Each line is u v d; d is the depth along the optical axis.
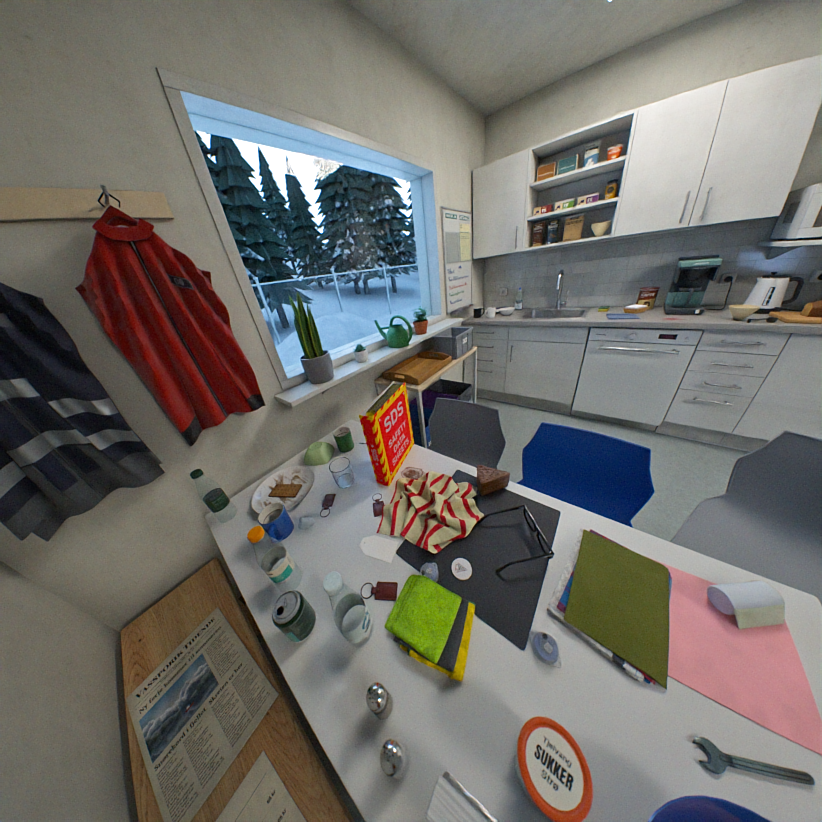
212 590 0.883
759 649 0.379
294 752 0.525
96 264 0.594
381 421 0.768
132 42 0.582
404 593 0.556
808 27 0.971
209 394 0.848
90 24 0.521
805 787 0.255
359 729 0.386
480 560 0.598
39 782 0.380
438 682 0.424
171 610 0.835
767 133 1.083
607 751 0.327
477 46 1.291
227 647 0.718
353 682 0.439
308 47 0.905
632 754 0.320
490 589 0.540
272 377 1.100
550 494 1.005
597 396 1.949
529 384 2.282
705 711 0.338
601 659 0.414
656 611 0.444
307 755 0.519
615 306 2.034
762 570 0.674
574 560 0.550
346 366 1.345
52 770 0.411
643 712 0.352
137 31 0.582
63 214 0.568
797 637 0.380
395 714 0.396
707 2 1.073
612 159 1.485
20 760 0.378
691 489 1.391
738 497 0.820
